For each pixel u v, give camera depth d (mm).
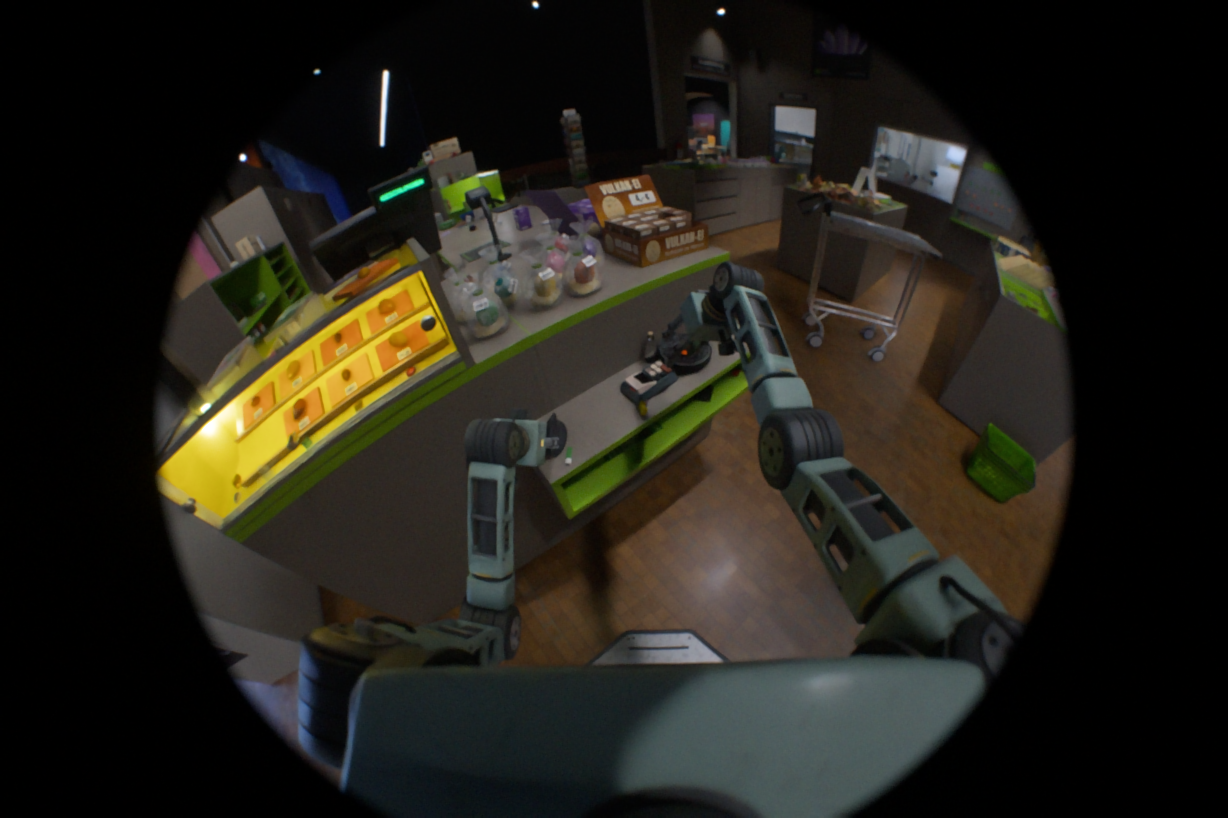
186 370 968
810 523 305
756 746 72
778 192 3869
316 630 146
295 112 3206
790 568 1172
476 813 59
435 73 4745
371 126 7051
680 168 3050
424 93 4986
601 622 1142
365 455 612
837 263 2324
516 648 451
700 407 1090
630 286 834
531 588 1258
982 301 1337
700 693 90
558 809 62
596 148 5831
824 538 271
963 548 978
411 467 715
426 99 5135
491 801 63
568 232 1166
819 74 3002
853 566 221
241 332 936
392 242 717
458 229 1793
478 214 1818
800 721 75
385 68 3477
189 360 766
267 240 1620
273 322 1572
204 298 720
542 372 816
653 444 1014
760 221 4036
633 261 927
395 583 883
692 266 907
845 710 72
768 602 1098
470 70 5166
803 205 2250
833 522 258
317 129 4723
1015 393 1029
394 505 734
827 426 346
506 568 461
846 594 224
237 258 1488
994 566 856
